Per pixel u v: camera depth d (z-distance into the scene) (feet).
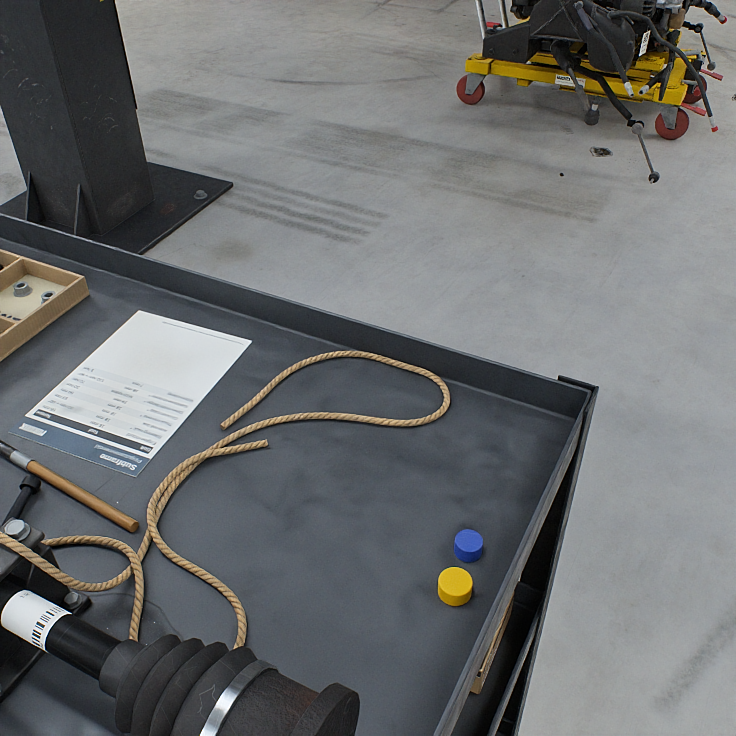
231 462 2.359
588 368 6.896
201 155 10.295
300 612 1.968
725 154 9.959
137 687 1.558
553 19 9.037
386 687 1.814
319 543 2.126
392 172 9.802
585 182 9.484
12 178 9.926
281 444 2.411
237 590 2.021
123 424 2.489
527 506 2.206
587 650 4.879
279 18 14.595
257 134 10.748
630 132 10.515
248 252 8.470
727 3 14.640
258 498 2.251
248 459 2.367
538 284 7.886
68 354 2.769
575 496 5.810
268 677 1.539
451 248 8.433
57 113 7.854
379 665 1.856
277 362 2.708
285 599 1.997
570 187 9.398
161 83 12.263
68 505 2.248
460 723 2.803
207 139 10.665
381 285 7.938
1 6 7.357
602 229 8.655
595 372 6.854
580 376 6.819
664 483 5.884
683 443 6.189
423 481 2.285
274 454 2.380
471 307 7.619
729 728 4.494
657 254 8.249
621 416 6.434
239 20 14.562
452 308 7.614
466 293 7.798
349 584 2.026
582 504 5.751
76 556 2.113
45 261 3.234
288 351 2.752
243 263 8.307
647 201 9.100
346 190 9.475
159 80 12.361
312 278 8.063
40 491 2.291
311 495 2.255
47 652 1.720
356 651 1.884
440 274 8.062
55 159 8.283
